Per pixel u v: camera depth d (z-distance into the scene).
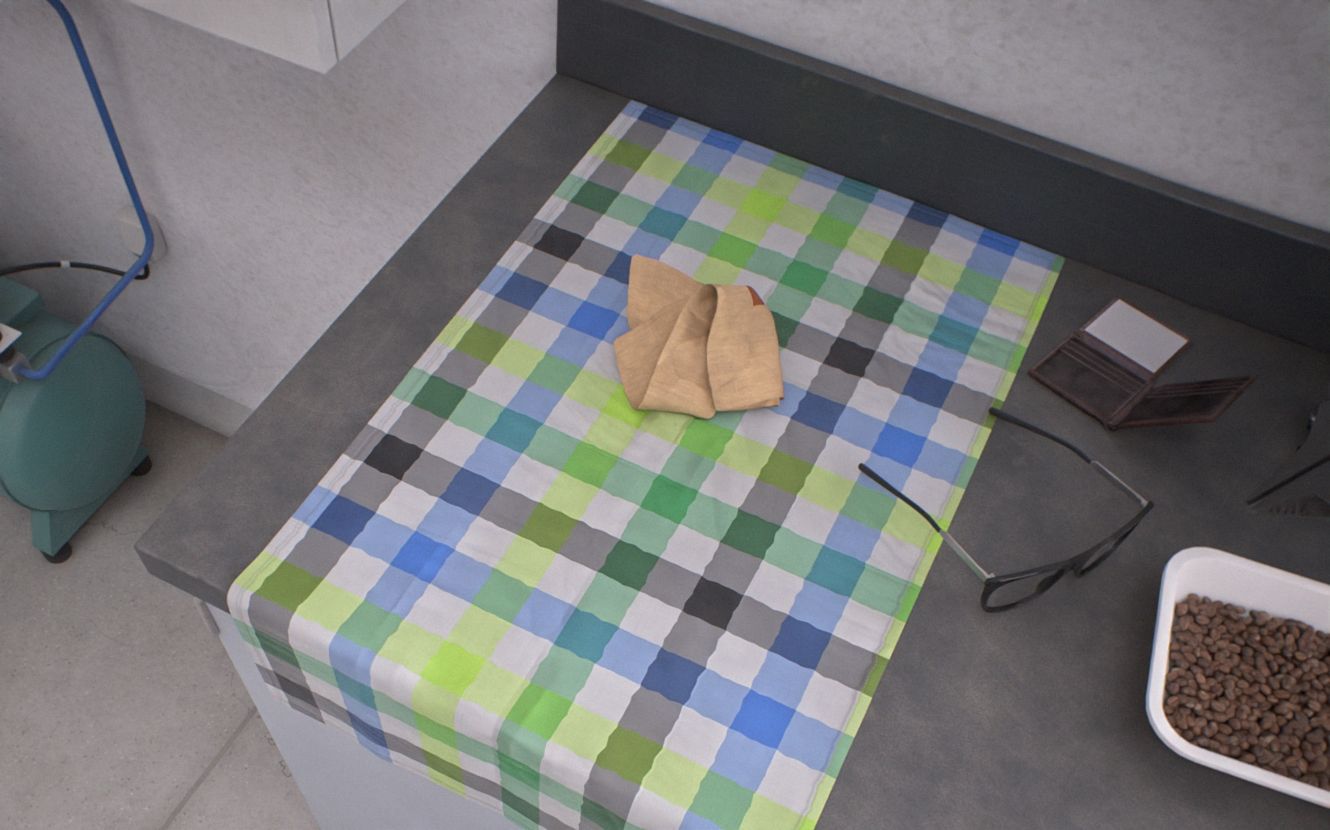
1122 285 0.862
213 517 0.725
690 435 0.772
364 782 1.003
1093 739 0.667
